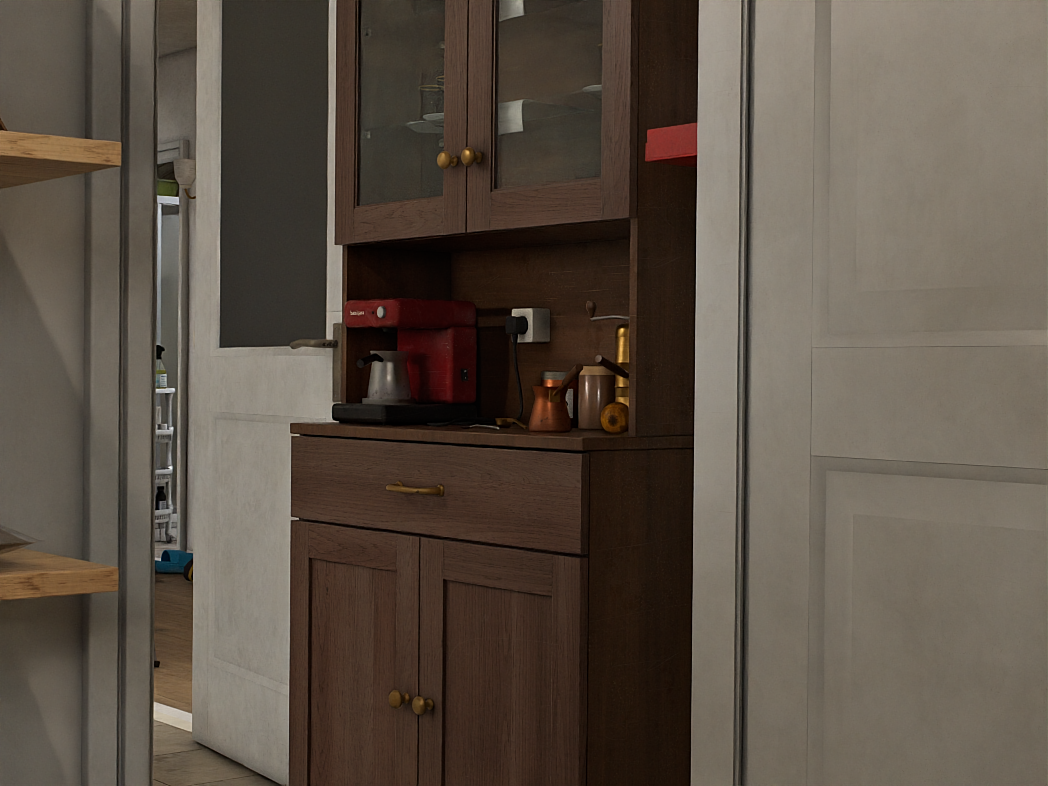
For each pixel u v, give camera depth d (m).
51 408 1.731
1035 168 1.990
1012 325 2.022
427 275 3.721
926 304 2.122
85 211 1.748
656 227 2.944
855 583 2.205
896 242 2.152
